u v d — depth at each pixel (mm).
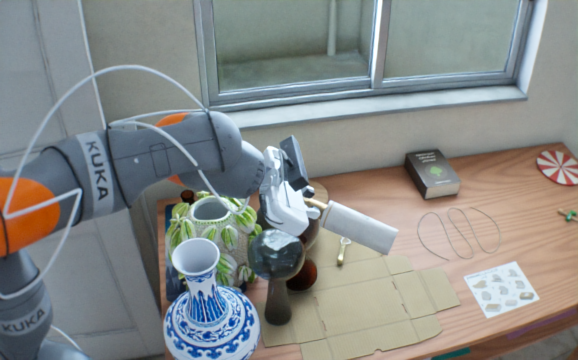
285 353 1248
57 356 801
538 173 1817
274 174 934
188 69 1416
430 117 1742
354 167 1812
